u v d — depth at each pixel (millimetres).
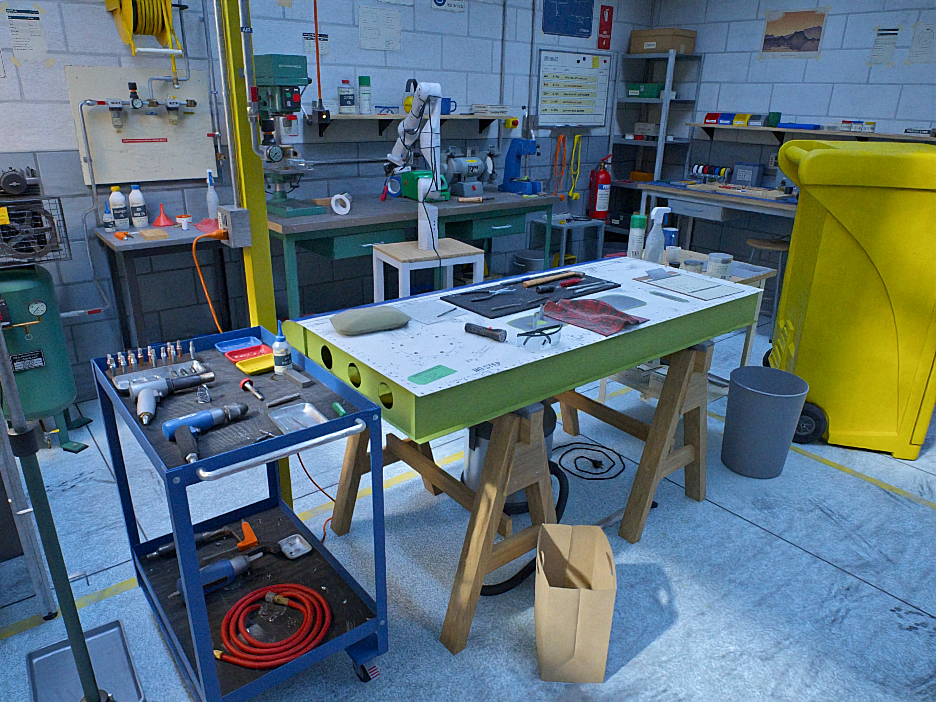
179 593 1675
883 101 3884
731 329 2248
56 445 2806
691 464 2454
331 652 1548
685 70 4836
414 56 3775
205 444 1319
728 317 2229
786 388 2749
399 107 3815
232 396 1529
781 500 2546
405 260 2933
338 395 1548
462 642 1807
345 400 1524
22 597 1961
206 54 3079
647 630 1904
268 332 1835
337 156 3663
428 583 2069
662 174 5184
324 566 1838
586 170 4988
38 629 1846
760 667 1784
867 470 2770
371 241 3254
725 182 4644
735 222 4791
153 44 2928
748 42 4431
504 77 4230
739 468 2707
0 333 986
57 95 2761
